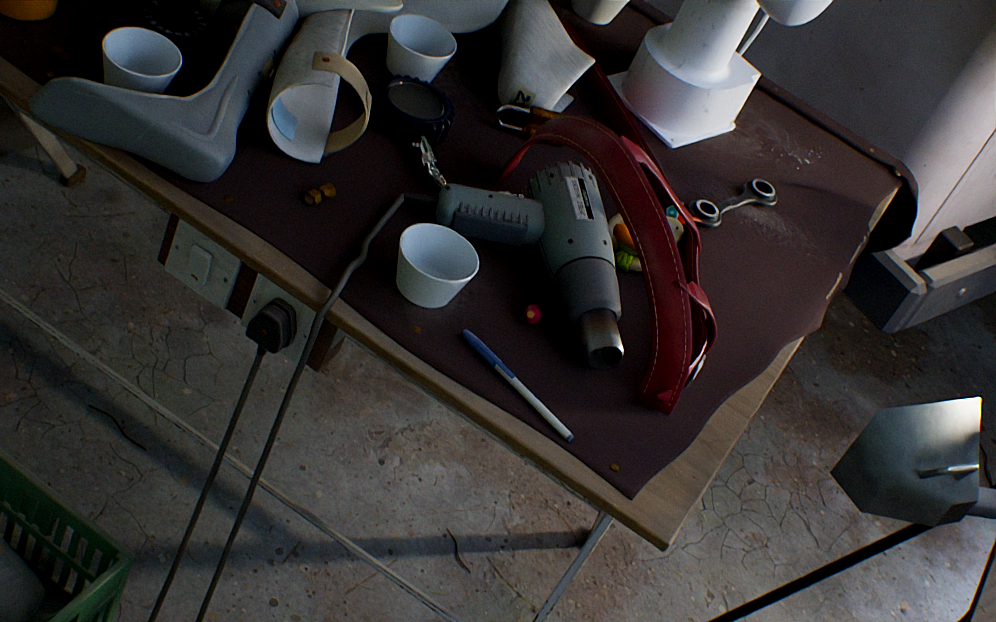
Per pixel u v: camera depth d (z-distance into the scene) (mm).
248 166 1566
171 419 2066
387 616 2332
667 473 1469
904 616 2725
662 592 2562
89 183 2766
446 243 1536
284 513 2400
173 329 2589
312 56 1581
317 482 2467
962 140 2462
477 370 1475
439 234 1532
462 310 1527
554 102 1768
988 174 2601
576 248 1558
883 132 2534
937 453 1582
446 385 1447
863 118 2556
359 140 1662
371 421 2602
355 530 2426
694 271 1639
